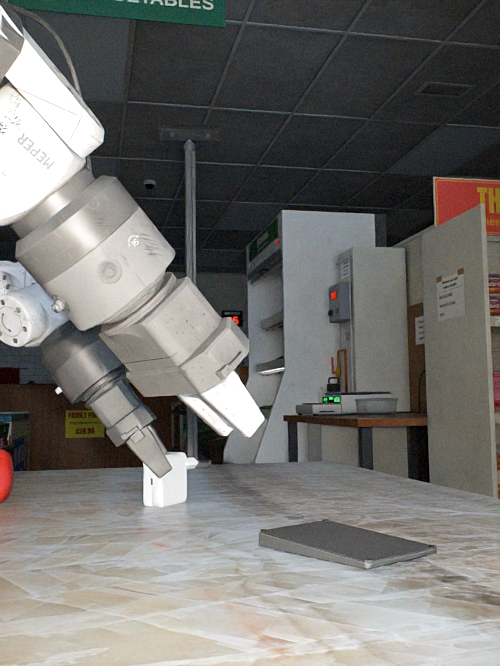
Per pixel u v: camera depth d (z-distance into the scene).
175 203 7.878
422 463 3.832
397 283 3.975
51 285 0.488
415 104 5.326
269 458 3.990
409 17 4.122
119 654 0.371
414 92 5.101
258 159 6.501
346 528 0.654
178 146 6.131
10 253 10.314
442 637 0.390
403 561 0.576
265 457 3.986
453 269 2.543
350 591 0.488
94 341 0.908
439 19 4.148
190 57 4.560
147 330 0.491
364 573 0.538
